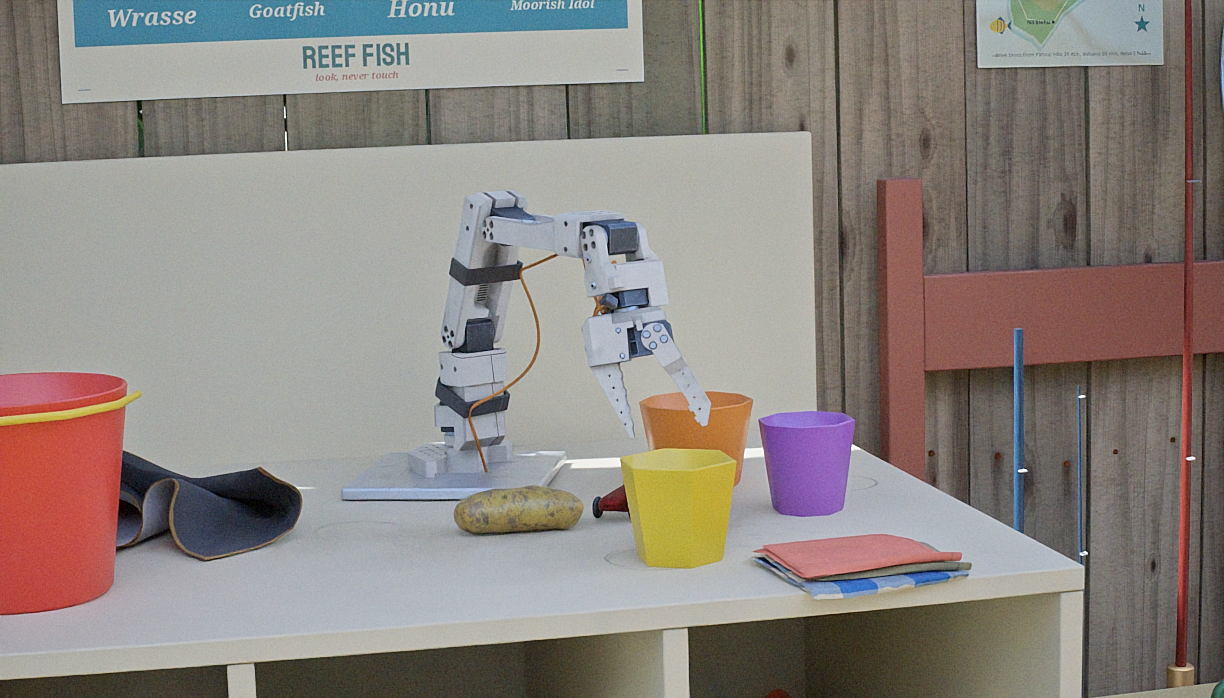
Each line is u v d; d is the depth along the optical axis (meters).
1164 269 2.042
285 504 1.601
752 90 1.980
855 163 2.011
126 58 1.853
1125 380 2.097
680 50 1.962
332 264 1.888
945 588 1.367
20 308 1.835
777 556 1.407
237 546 1.527
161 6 1.854
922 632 1.675
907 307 1.985
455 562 1.466
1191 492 2.129
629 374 1.957
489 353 1.725
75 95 1.848
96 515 1.365
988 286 2.005
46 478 1.326
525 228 1.612
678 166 1.942
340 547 1.526
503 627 1.308
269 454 1.897
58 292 1.840
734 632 2.011
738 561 1.440
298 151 1.870
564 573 1.422
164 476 1.654
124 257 1.848
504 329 1.928
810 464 1.569
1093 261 2.073
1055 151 2.051
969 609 1.565
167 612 1.342
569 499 1.549
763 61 1.979
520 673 1.972
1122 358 2.045
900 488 1.678
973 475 2.075
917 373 1.995
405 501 1.693
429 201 1.899
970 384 2.063
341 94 1.900
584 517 1.607
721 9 1.964
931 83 2.017
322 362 1.897
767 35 1.976
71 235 1.836
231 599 1.374
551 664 1.804
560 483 1.750
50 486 1.329
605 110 1.954
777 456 1.579
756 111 1.983
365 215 1.888
